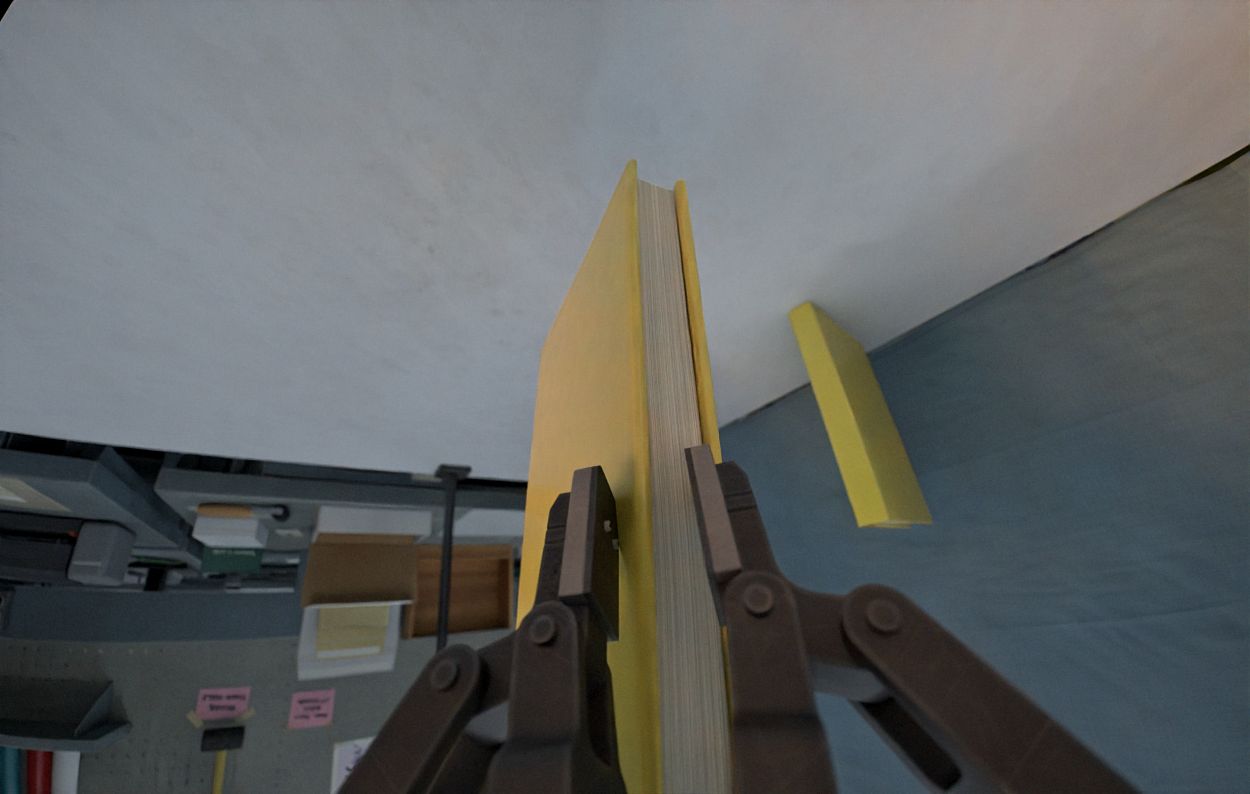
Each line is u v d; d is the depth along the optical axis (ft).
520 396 1.907
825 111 0.866
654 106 0.828
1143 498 1.092
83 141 0.687
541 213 1.035
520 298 1.312
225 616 3.798
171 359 1.351
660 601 0.332
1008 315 1.456
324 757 3.782
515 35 0.687
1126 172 1.050
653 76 0.775
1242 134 0.917
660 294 0.494
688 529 0.371
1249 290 0.949
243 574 5.018
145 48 0.587
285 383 1.583
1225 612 0.904
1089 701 1.109
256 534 3.040
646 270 0.503
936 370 1.658
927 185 1.066
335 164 0.848
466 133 0.832
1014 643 1.298
